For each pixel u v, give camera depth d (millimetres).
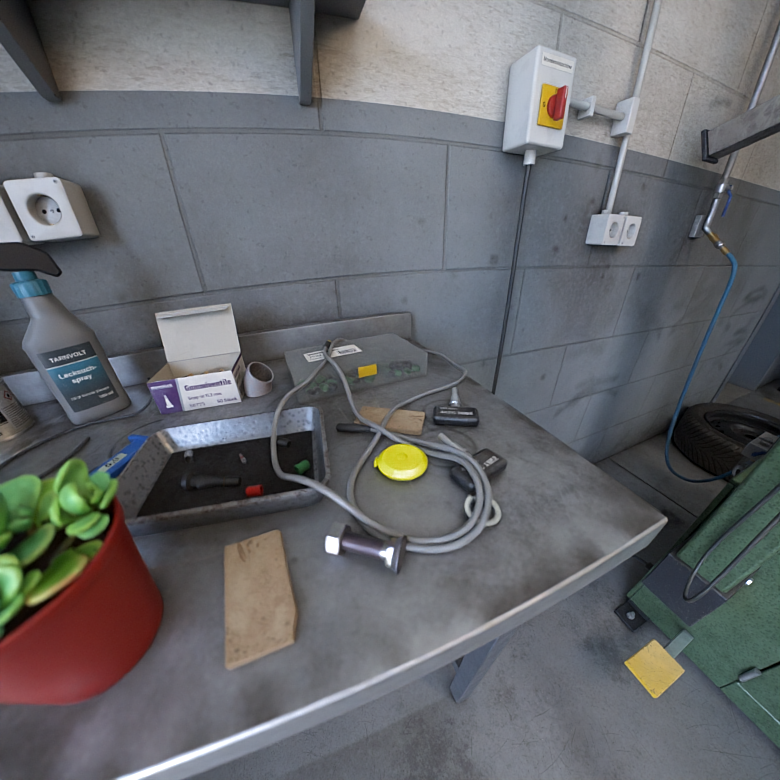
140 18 301
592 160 618
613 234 696
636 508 223
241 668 142
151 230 418
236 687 135
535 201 622
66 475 123
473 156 531
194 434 313
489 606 168
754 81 658
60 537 133
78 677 113
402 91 440
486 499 226
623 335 990
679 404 1026
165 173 390
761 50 617
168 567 193
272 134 413
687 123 653
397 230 556
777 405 1820
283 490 257
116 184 375
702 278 1013
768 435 768
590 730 599
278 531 215
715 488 1219
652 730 584
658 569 597
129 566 136
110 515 148
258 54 359
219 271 483
